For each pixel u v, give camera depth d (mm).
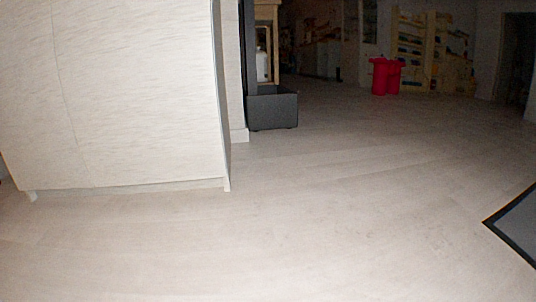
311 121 1153
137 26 316
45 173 382
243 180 592
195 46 361
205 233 396
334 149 780
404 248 327
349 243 360
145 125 405
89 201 467
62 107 336
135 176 448
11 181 516
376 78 2149
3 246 232
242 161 707
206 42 362
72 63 306
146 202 485
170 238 377
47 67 288
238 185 568
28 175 368
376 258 318
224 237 388
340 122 1129
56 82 309
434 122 1158
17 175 355
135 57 342
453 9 2605
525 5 1538
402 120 1183
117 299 231
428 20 2445
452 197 443
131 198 498
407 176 568
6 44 219
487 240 285
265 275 306
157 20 322
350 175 597
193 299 257
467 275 233
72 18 265
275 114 961
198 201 499
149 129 410
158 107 395
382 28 2652
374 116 1264
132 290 253
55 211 402
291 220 433
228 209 471
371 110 1434
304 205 479
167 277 290
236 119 845
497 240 274
